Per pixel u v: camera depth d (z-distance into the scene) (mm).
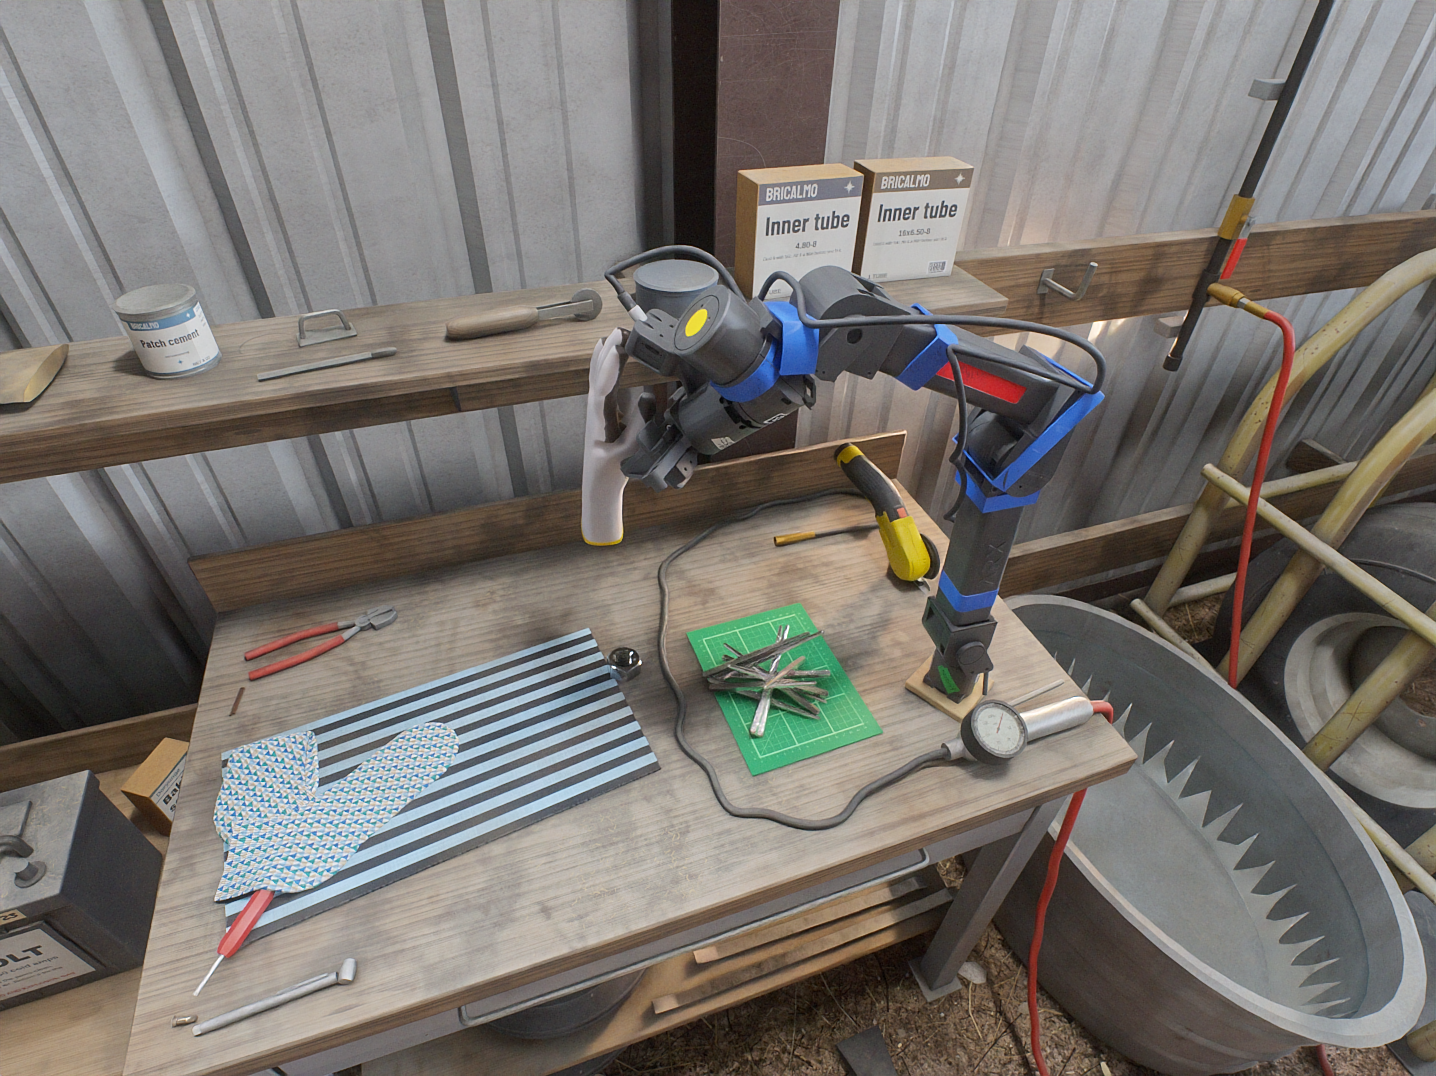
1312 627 1608
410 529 1067
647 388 1334
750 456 1204
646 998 1256
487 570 1129
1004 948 1519
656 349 609
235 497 1188
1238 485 1486
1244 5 1233
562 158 1046
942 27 1099
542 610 1068
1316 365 1379
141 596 1255
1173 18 1240
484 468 1324
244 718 912
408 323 853
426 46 934
